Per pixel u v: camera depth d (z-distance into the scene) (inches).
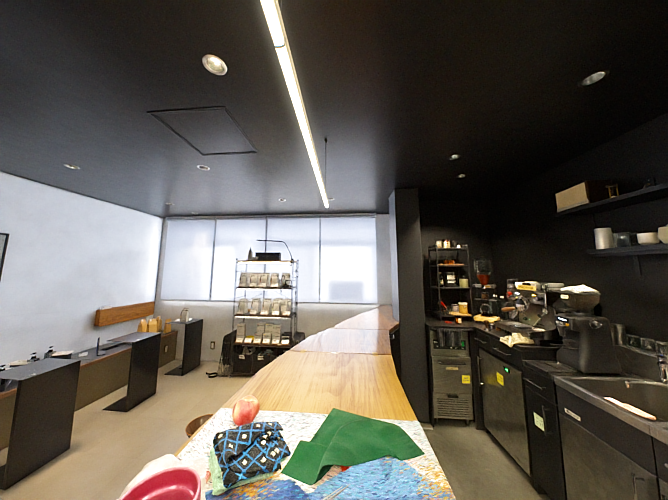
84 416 84.86
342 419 30.77
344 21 31.42
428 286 109.35
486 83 41.69
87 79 41.02
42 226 91.78
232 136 59.22
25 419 59.41
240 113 50.36
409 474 22.42
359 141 61.23
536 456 56.22
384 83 42.01
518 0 28.57
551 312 64.50
